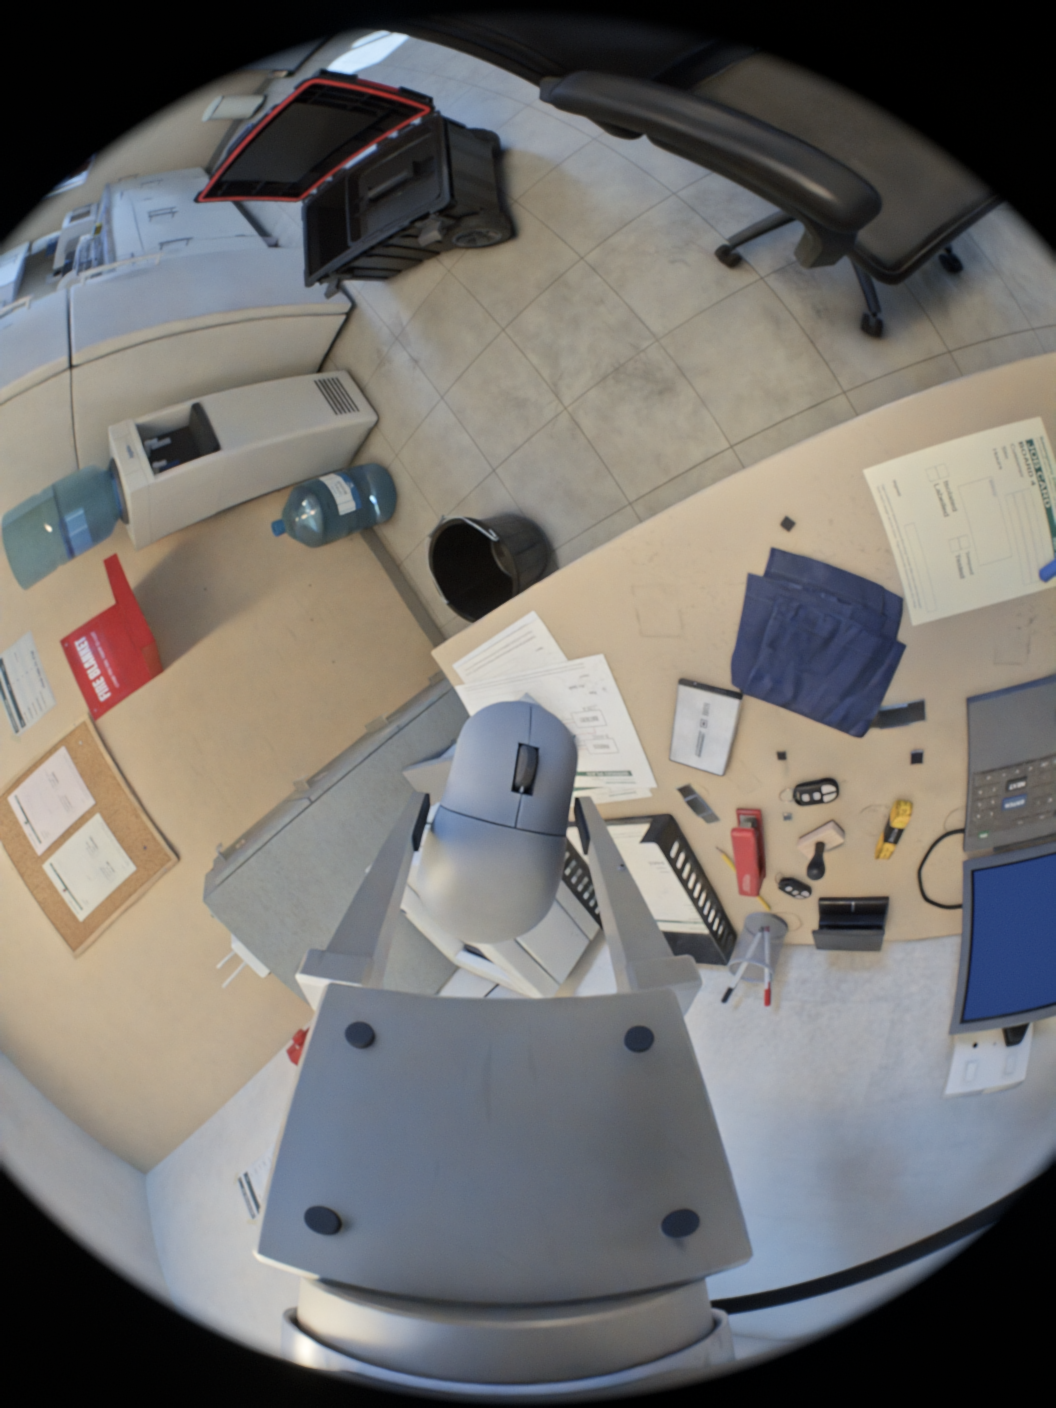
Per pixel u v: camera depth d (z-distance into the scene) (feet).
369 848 3.300
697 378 2.601
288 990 3.656
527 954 2.474
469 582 4.529
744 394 2.480
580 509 3.901
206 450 3.087
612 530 3.847
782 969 1.899
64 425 1.865
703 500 1.160
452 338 3.394
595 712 1.898
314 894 2.905
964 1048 0.688
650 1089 0.186
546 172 1.730
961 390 0.483
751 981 1.846
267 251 2.642
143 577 3.511
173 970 2.897
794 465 0.938
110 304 1.388
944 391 0.524
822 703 1.235
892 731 1.135
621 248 2.110
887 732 1.150
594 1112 0.174
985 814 0.940
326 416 3.939
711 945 2.267
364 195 1.710
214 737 3.876
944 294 0.888
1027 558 0.571
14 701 2.250
